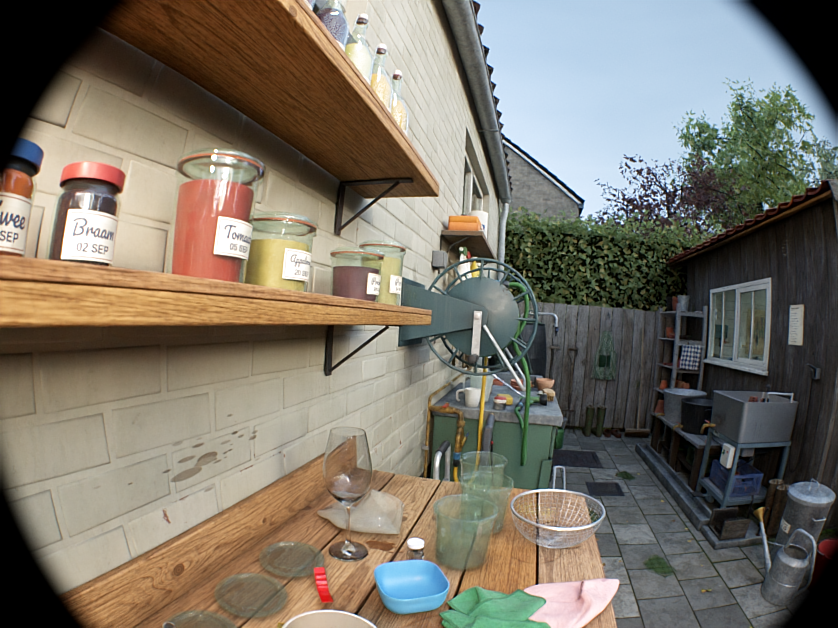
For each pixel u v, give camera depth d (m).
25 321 0.127
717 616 1.203
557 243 5.316
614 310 4.934
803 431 1.911
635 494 2.877
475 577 0.588
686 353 3.958
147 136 0.366
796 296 2.152
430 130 1.649
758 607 1.144
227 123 0.508
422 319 0.929
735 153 7.677
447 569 0.611
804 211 1.941
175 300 0.248
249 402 0.645
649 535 2.172
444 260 1.827
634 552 1.987
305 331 0.826
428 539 0.715
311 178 0.784
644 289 5.095
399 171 0.826
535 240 5.324
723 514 2.019
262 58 0.384
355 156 0.742
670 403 3.631
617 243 5.182
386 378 1.350
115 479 0.356
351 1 0.886
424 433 1.926
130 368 0.393
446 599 0.524
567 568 0.604
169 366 0.463
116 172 0.236
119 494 0.358
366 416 1.190
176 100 0.395
